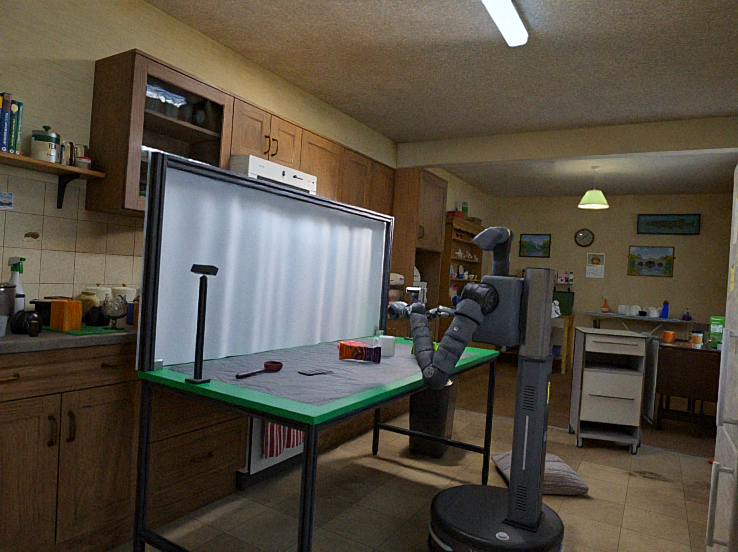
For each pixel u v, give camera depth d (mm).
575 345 3978
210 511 2367
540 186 6704
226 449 2431
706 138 3662
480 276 6918
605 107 3614
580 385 3649
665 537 2375
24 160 1922
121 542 2029
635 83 3152
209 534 2161
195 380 1633
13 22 2018
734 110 3469
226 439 2428
